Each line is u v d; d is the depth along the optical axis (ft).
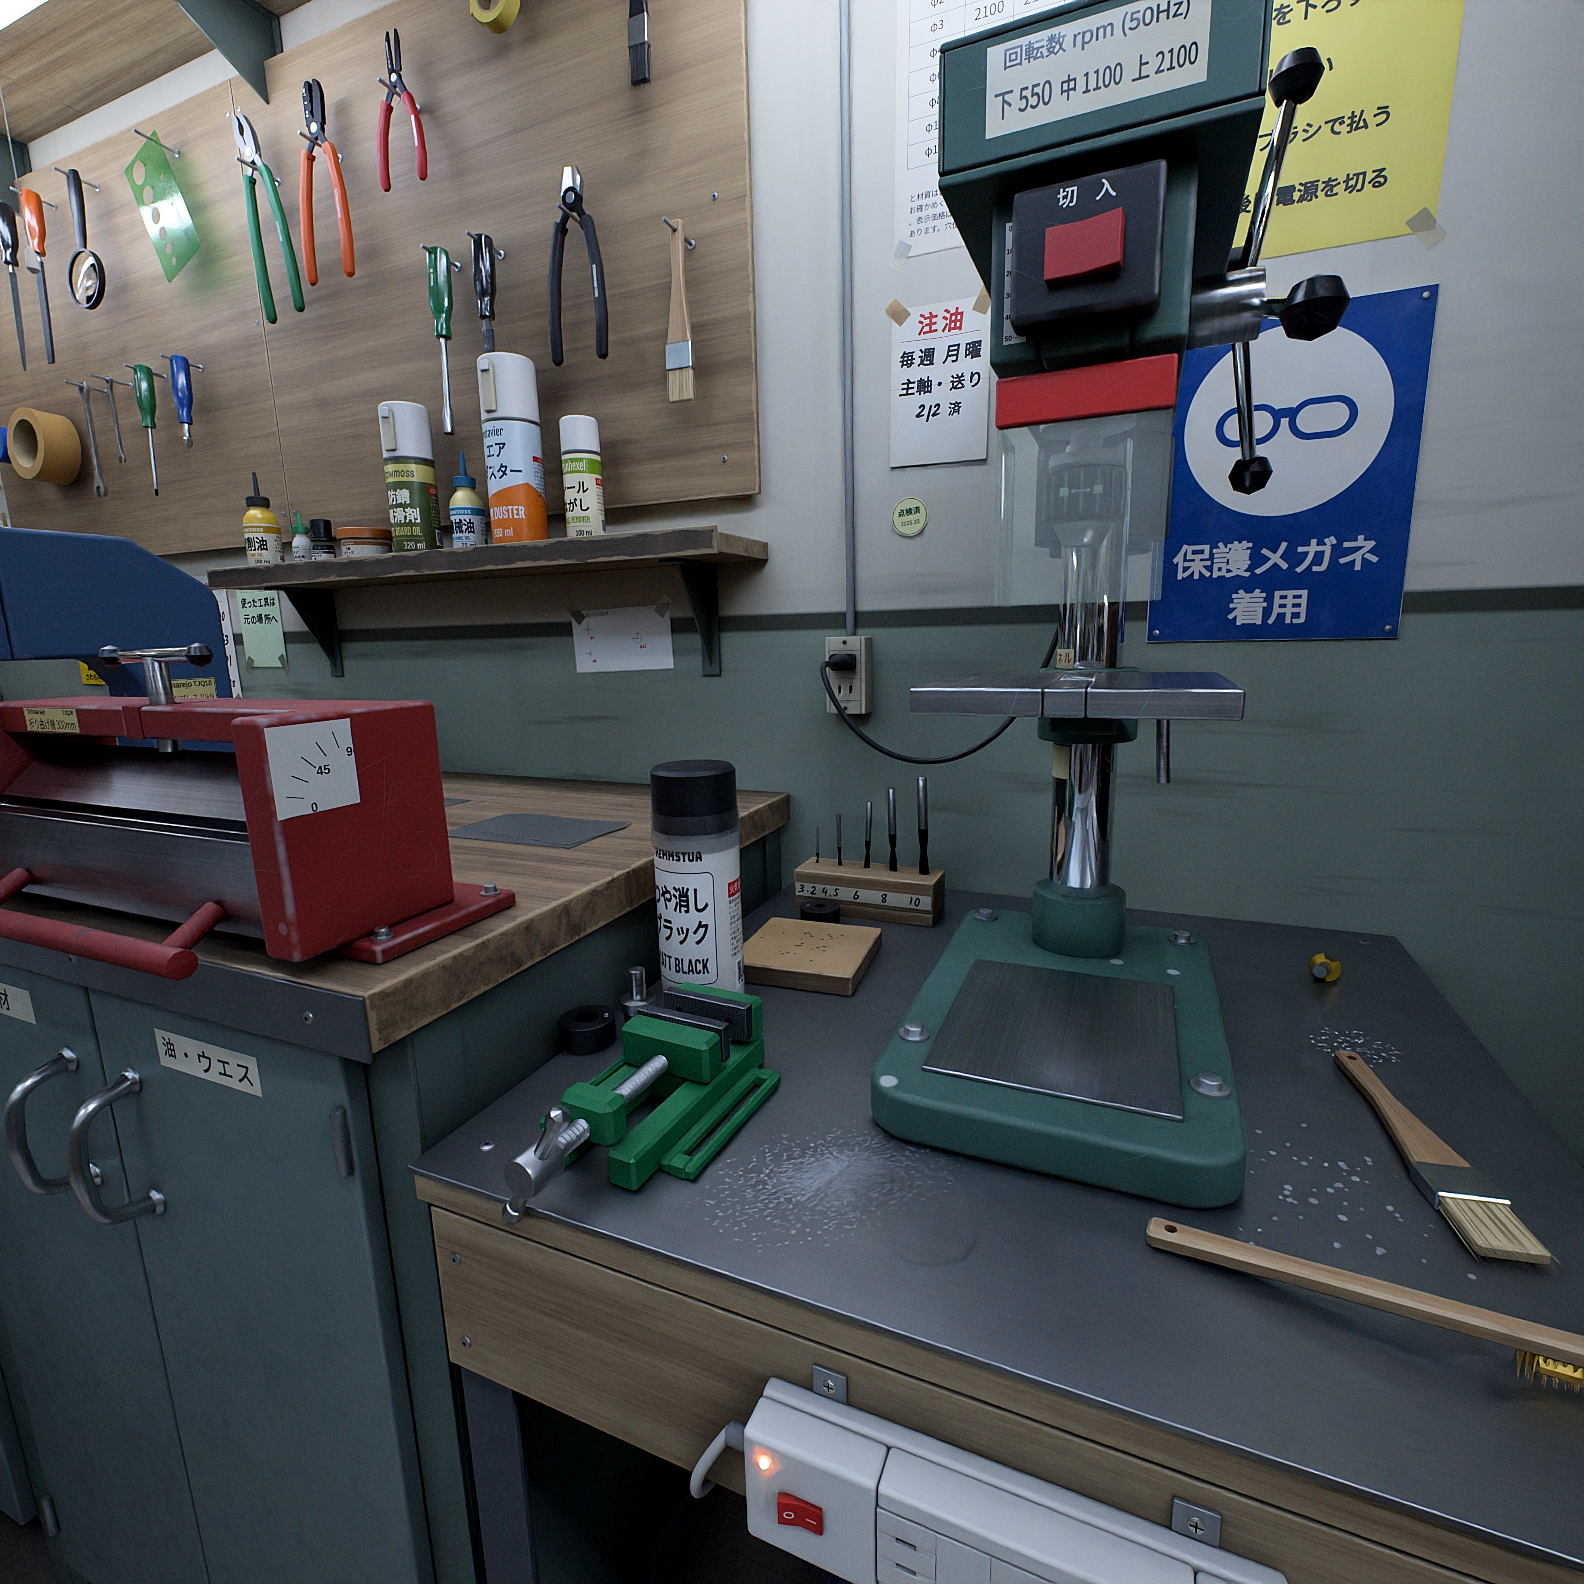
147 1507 2.337
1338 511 2.252
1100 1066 1.525
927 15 2.441
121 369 4.146
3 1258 2.427
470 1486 1.762
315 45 3.280
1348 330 2.169
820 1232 1.267
